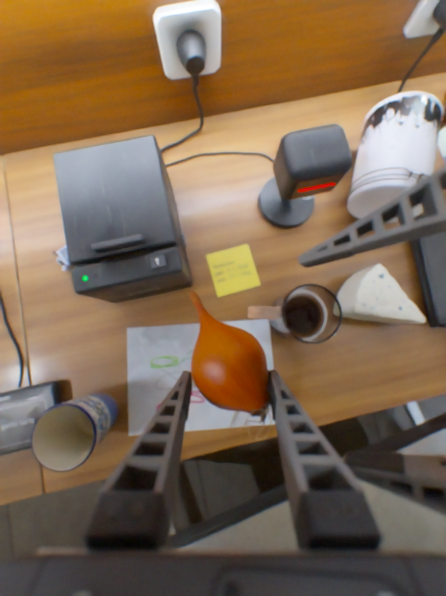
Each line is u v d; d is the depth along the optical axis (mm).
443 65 493
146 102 432
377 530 80
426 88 502
